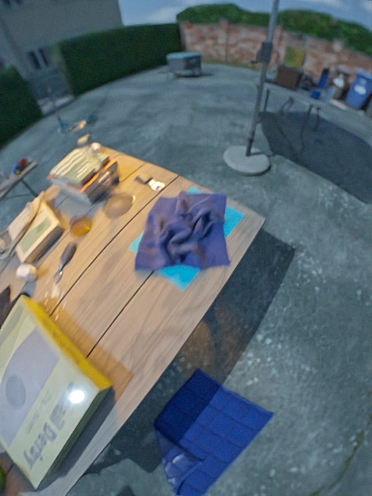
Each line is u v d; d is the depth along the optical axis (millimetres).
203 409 814
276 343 990
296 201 1471
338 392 827
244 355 965
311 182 1600
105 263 403
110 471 616
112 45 2978
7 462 168
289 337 1002
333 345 964
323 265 1209
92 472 596
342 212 1444
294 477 603
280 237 1305
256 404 839
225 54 4272
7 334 258
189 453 689
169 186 508
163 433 744
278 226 1348
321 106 1038
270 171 1638
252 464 669
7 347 246
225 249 418
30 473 141
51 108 3221
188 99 2554
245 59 4177
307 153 1844
